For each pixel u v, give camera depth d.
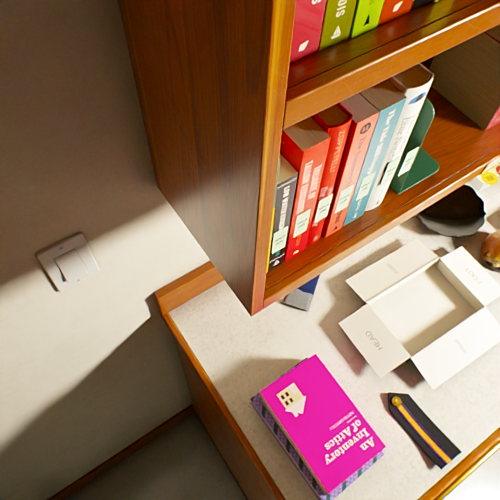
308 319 1.037
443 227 1.145
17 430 1.069
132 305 0.964
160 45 0.449
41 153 0.575
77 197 0.661
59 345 0.913
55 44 0.489
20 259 0.684
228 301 1.053
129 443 1.627
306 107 0.365
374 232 0.677
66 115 0.557
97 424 1.326
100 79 0.549
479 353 0.987
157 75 0.496
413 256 1.097
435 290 1.081
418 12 0.410
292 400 0.890
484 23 0.429
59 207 0.655
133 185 0.709
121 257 0.823
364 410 0.940
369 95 0.515
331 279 1.089
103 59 0.532
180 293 1.001
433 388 0.947
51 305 0.806
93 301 0.871
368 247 1.136
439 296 1.073
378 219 0.689
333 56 0.376
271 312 1.043
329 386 0.906
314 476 0.841
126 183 0.698
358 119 0.496
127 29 0.508
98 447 1.471
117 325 0.987
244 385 0.959
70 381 1.046
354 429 0.867
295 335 1.017
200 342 1.003
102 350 1.028
